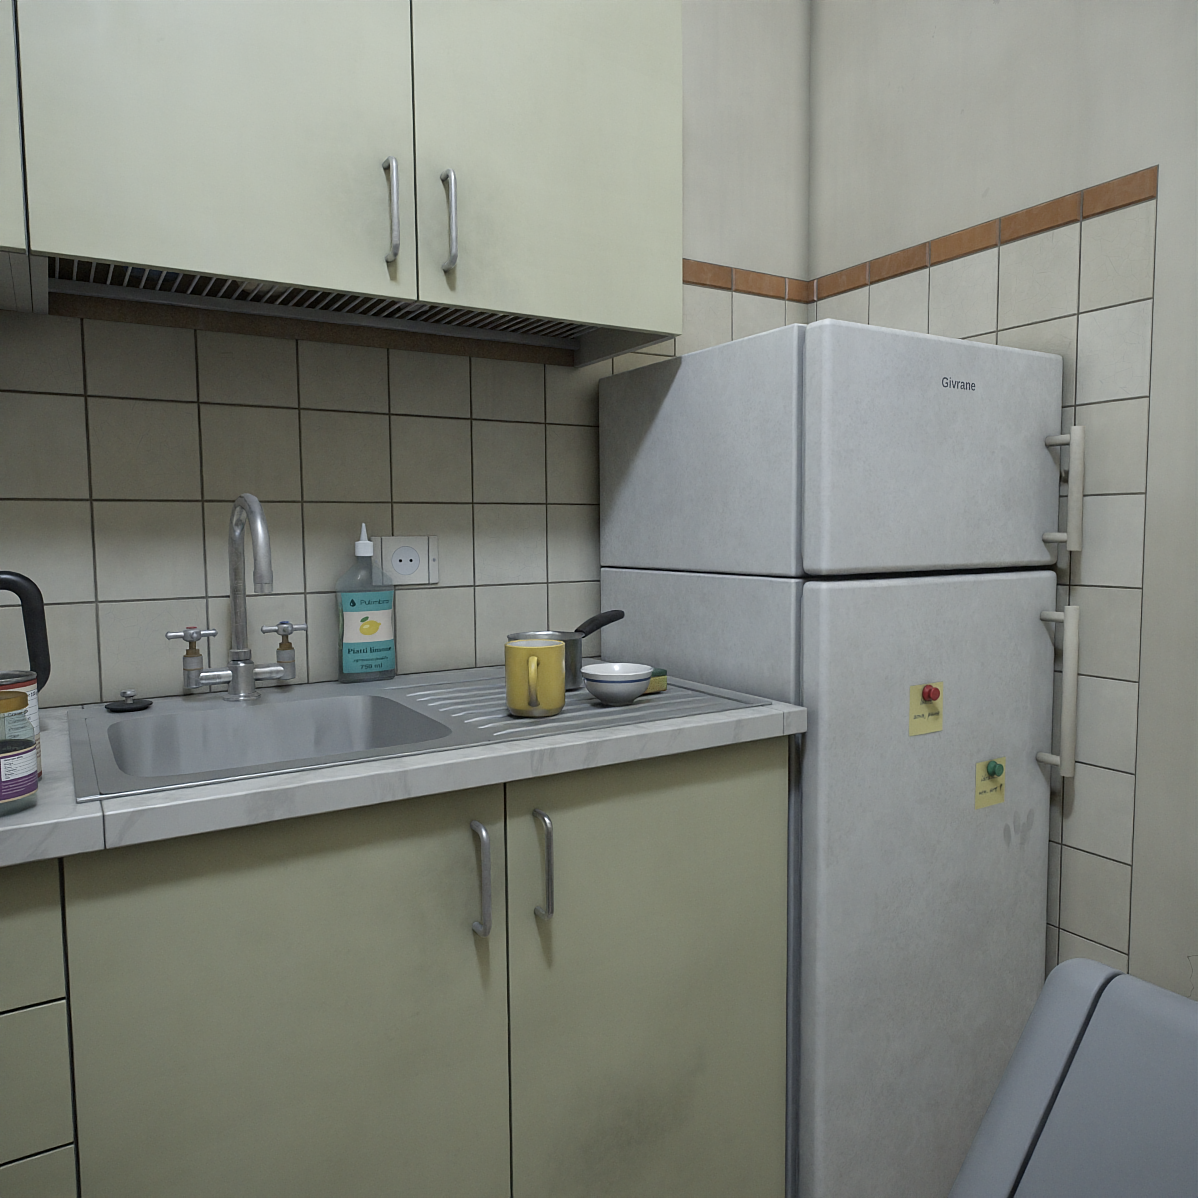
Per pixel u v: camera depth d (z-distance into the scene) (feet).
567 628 5.725
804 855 4.280
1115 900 4.880
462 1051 3.426
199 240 3.527
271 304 4.610
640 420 5.282
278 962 3.046
